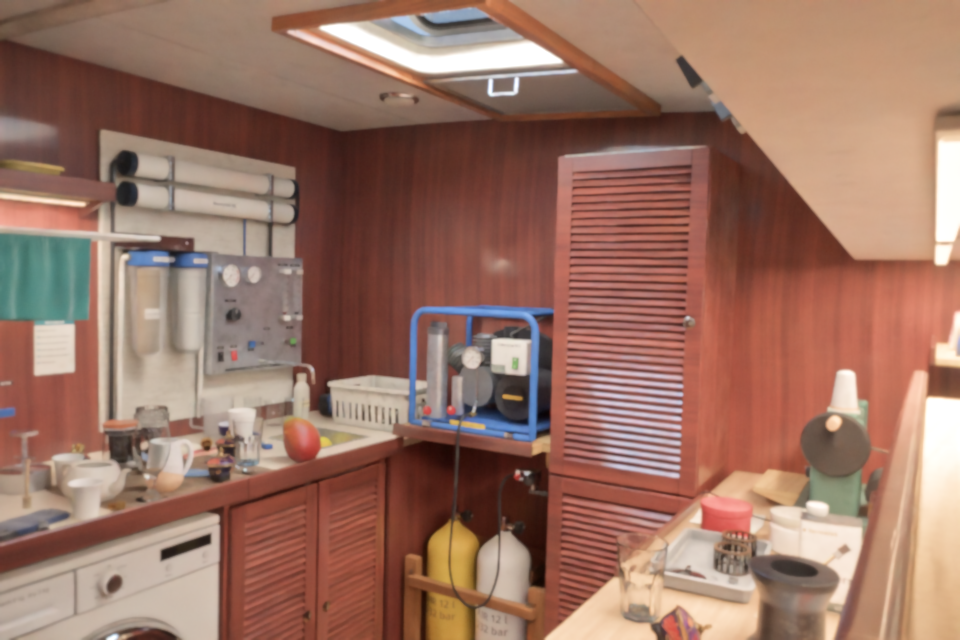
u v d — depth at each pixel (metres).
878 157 0.498
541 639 2.273
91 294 2.178
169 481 1.805
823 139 0.444
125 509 1.635
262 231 2.696
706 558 1.519
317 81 2.258
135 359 2.291
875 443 2.082
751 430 2.254
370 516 2.420
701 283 1.965
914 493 0.246
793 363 2.187
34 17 1.723
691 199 1.972
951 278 1.978
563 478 2.191
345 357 3.078
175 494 1.807
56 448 2.113
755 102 0.360
